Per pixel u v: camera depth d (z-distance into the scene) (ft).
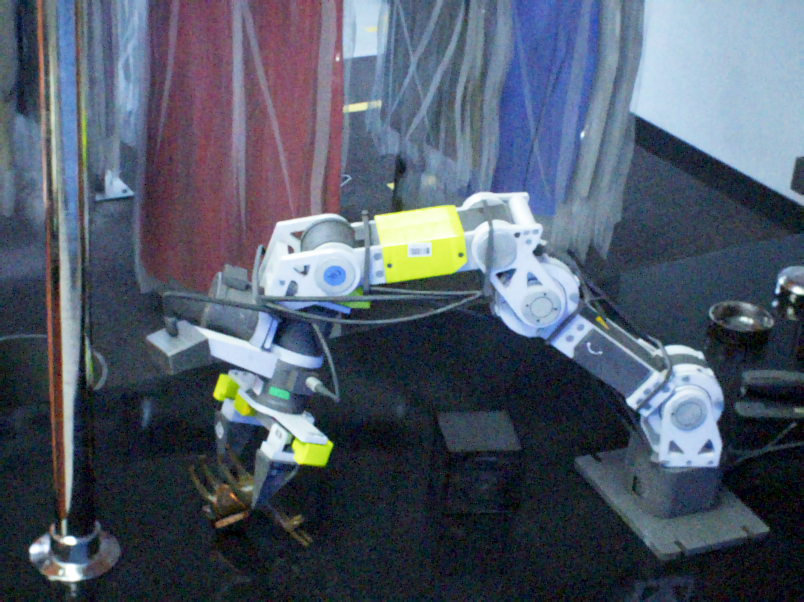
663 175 16.025
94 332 12.345
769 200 15.168
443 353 6.304
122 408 5.768
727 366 6.382
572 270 5.006
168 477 5.404
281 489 5.391
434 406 5.942
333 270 4.800
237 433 5.182
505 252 4.841
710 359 6.423
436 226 4.889
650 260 14.242
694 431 5.228
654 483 5.322
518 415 5.930
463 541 5.206
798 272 6.980
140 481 5.371
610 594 5.016
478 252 4.831
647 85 16.402
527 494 5.474
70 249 4.446
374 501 5.369
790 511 5.502
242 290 4.912
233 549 5.076
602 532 5.309
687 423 5.205
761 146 15.150
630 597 5.010
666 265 7.170
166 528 5.148
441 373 6.163
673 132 16.191
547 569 5.106
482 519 5.324
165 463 5.477
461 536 5.230
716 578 5.131
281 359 4.963
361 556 5.094
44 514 5.166
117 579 4.899
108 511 5.207
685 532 5.291
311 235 4.901
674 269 7.139
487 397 6.029
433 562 5.094
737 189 15.517
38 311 12.575
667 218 15.089
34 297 12.774
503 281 4.953
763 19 14.821
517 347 6.392
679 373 5.174
